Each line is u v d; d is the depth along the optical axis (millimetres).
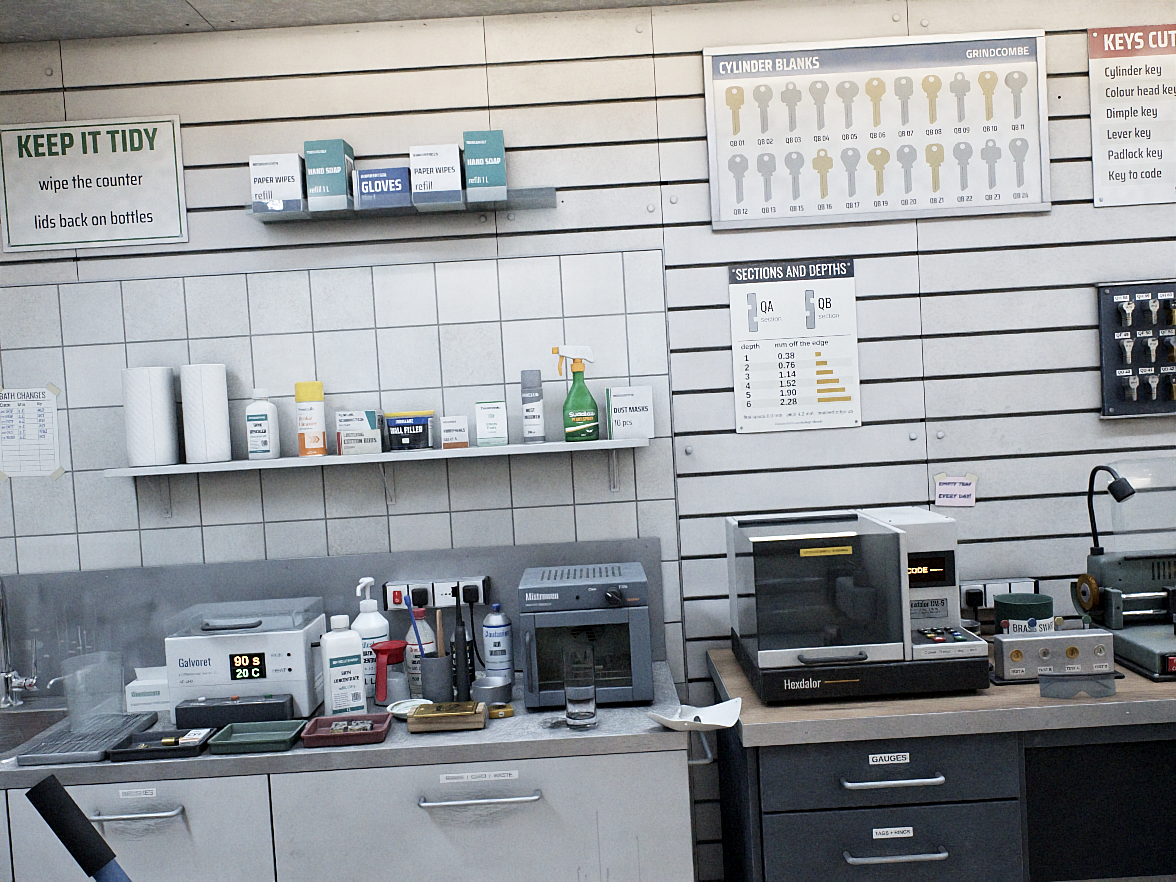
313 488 2559
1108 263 2545
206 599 2564
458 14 2494
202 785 2023
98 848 1041
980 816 2008
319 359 2546
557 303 2543
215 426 2441
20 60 2514
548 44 2517
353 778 2024
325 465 2557
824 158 2523
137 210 2525
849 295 2541
